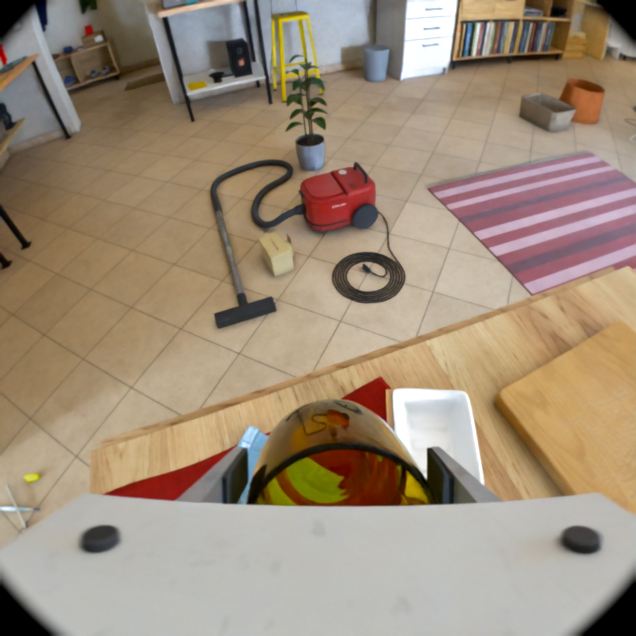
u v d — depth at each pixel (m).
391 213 1.941
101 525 0.055
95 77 4.119
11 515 1.056
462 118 2.673
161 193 2.259
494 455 0.402
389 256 1.725
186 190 2.254
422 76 3.352
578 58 3.779
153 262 1.826
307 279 1.666
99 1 3.734
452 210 1.915
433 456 0.144
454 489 0.122
